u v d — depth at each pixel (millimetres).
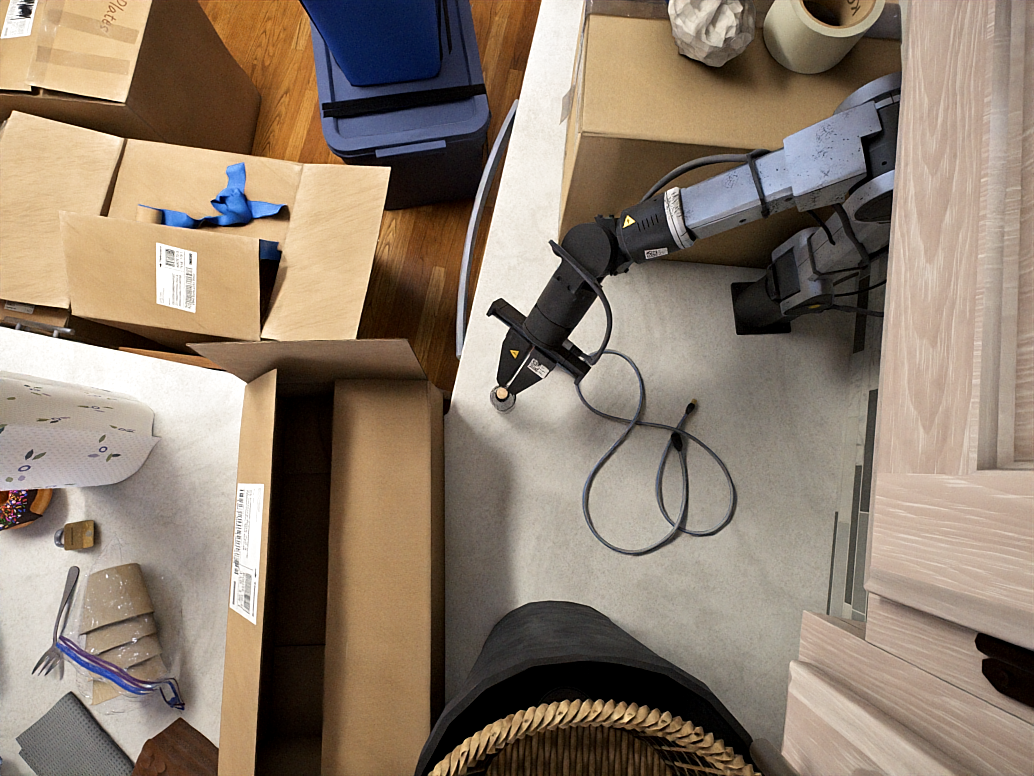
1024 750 156
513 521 693
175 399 718
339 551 559
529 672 602
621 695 653
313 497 693
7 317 878
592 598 677
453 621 670
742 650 667
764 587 681
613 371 732
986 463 171
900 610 214
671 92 501
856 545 645
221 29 1875
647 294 753
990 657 172
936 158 219
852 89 503
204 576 677
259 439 536
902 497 200
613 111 498
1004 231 185
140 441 677
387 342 501
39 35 1218
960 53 217
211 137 1559
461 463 706
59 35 1227
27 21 1236
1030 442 163
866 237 457
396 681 544
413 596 562
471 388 725
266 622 640
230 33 1872
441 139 1353
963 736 176
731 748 332
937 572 178
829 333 745
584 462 708
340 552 559
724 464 710
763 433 718
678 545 690
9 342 731
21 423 519
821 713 223
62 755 627
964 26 218
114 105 1245
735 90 502
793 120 497
